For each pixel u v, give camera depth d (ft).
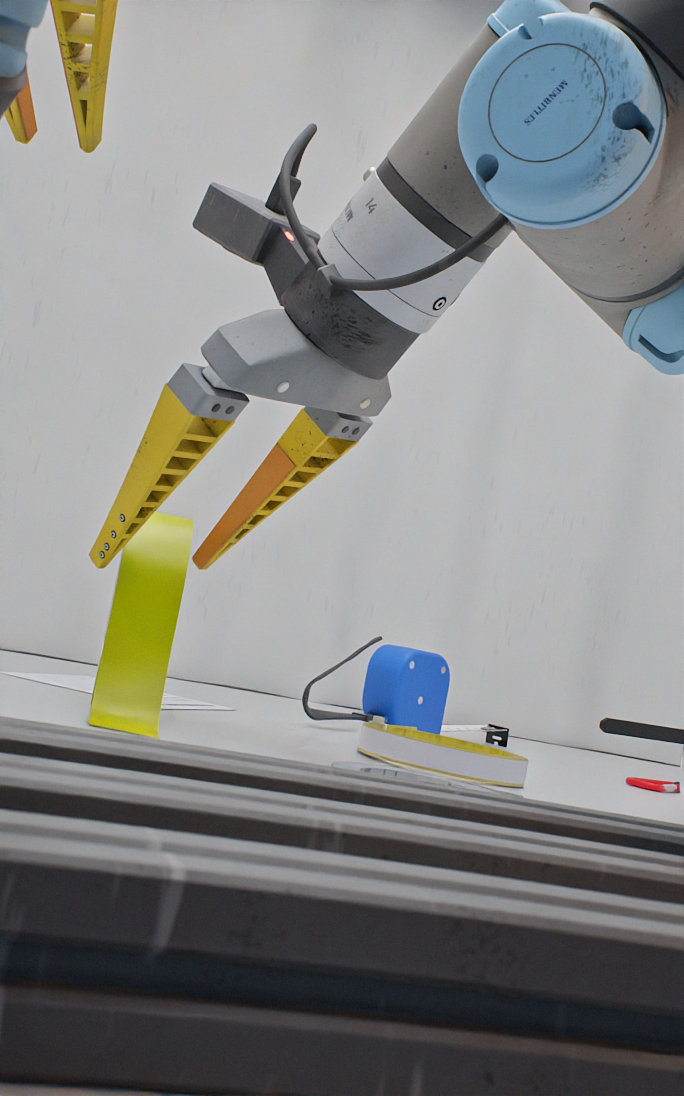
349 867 0.772
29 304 3.241
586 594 3.642
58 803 0.861
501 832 1.022
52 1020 0.662
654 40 1.525
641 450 3.723
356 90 3.494
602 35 1.503
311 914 0.699
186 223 3.346
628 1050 0.758
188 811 0.885
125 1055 0.673
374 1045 0.710
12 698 2.248
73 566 3.305
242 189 3.363
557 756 3.229
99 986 0.685
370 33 3.498
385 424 3.516
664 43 1.524
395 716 2.845
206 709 2.662
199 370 2.095
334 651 3.448
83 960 0.683
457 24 3.567
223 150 3.354
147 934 0.675
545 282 3.647
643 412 3.713
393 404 3.530
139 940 0.674
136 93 3.336
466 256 1.917
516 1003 0.752
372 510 3.510
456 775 2.297
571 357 3.636
